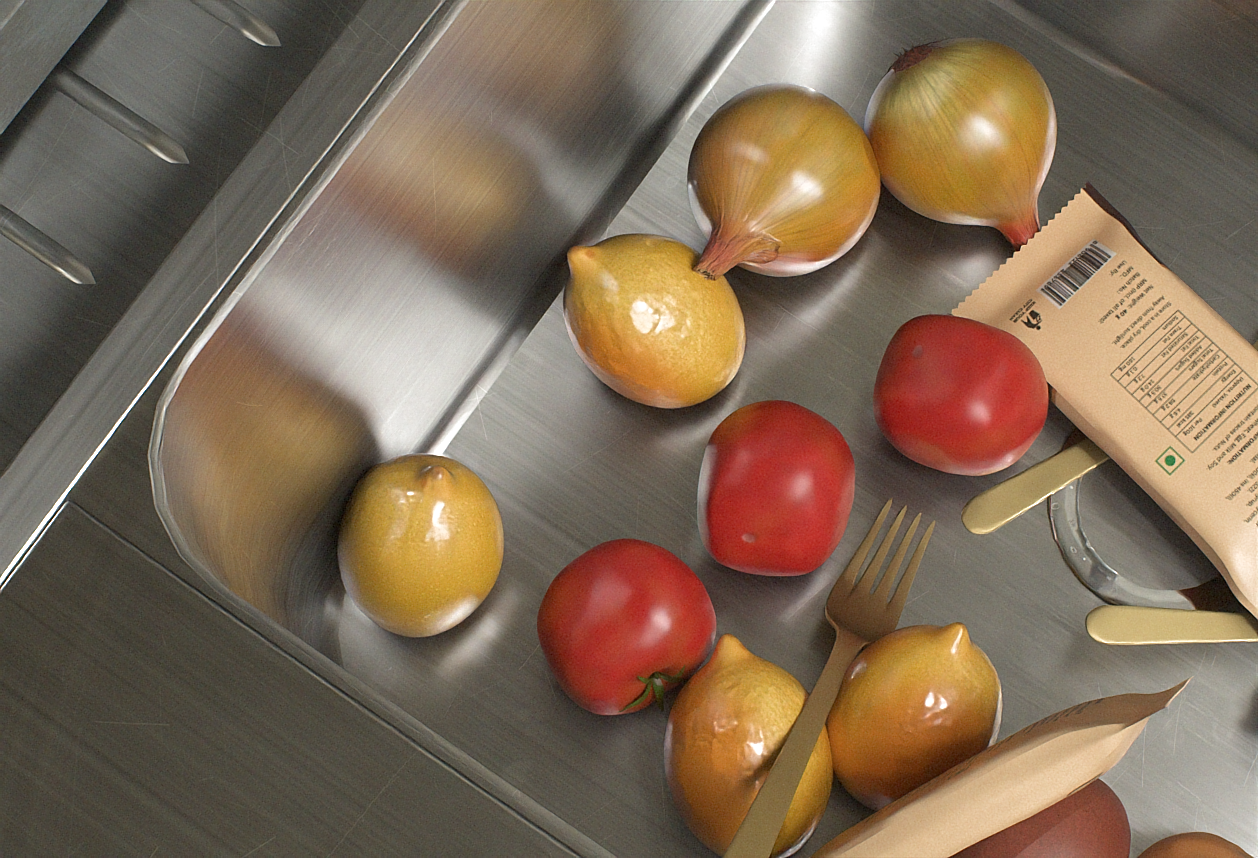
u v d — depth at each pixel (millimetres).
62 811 768
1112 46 1108
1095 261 1064
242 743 773
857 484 1071
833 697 1001
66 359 806
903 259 1096
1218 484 1028
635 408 1080
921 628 999
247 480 905
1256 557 1025
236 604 784
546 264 1077
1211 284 1093
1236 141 1107
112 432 798
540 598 1060
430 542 993
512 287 1054
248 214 815
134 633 781
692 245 1098
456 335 1025
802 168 1031
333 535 1033
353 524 1006
